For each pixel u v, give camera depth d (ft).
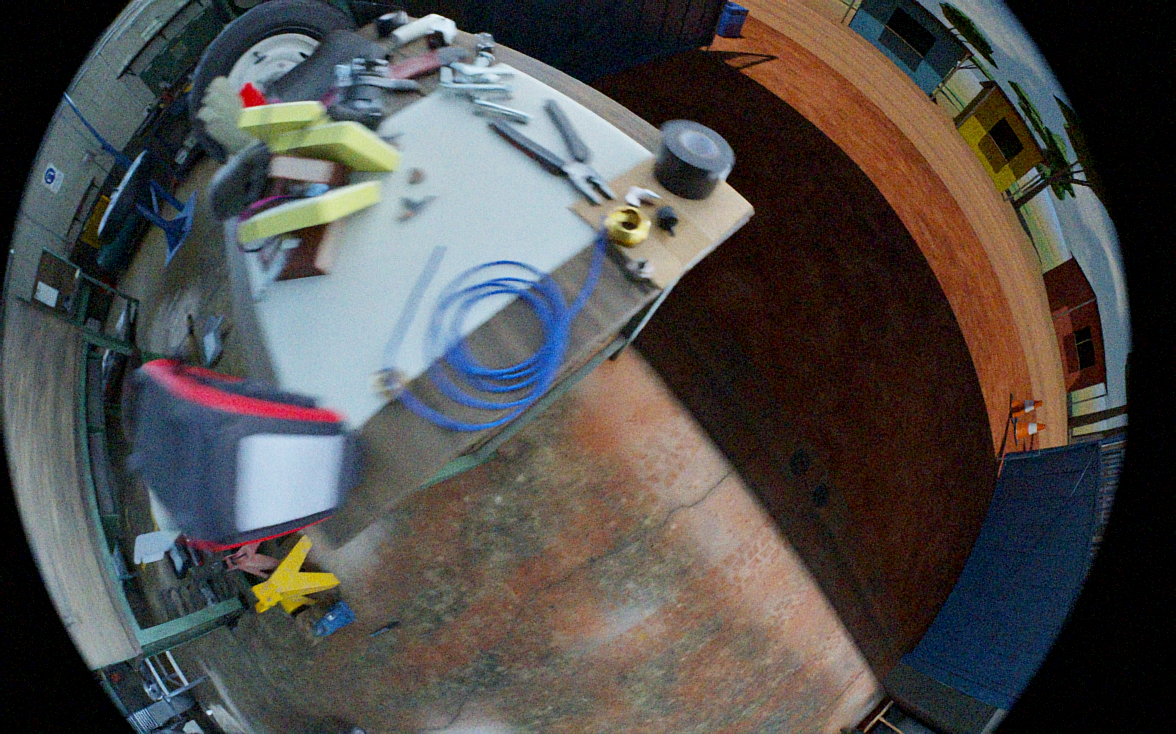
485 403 0.864
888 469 3.271
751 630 2.824
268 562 2.722
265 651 2.379
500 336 0.913
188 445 0.252
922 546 2.879
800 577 2.970
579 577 3.063
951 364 3.672
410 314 0.924
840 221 4.221
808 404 3.509
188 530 0.220
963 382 3.585
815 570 2.978
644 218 0.905
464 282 0.947
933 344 3.755
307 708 2.126
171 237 3.982
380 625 2.807
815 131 4.853
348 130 0.727
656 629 2.893
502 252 0.970
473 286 0.932
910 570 2.791
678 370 3.572
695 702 2.551
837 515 3.145
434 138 1.099
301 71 1.359
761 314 3.763
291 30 1.327
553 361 0.877
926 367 3.645
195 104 1.047
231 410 0.328
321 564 2.952
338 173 0.876
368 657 2.650
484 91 1.099
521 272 0.955
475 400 0.873
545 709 2.575
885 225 4.320
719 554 3.102
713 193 1.009
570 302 0.936
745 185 4.256
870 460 3.317
